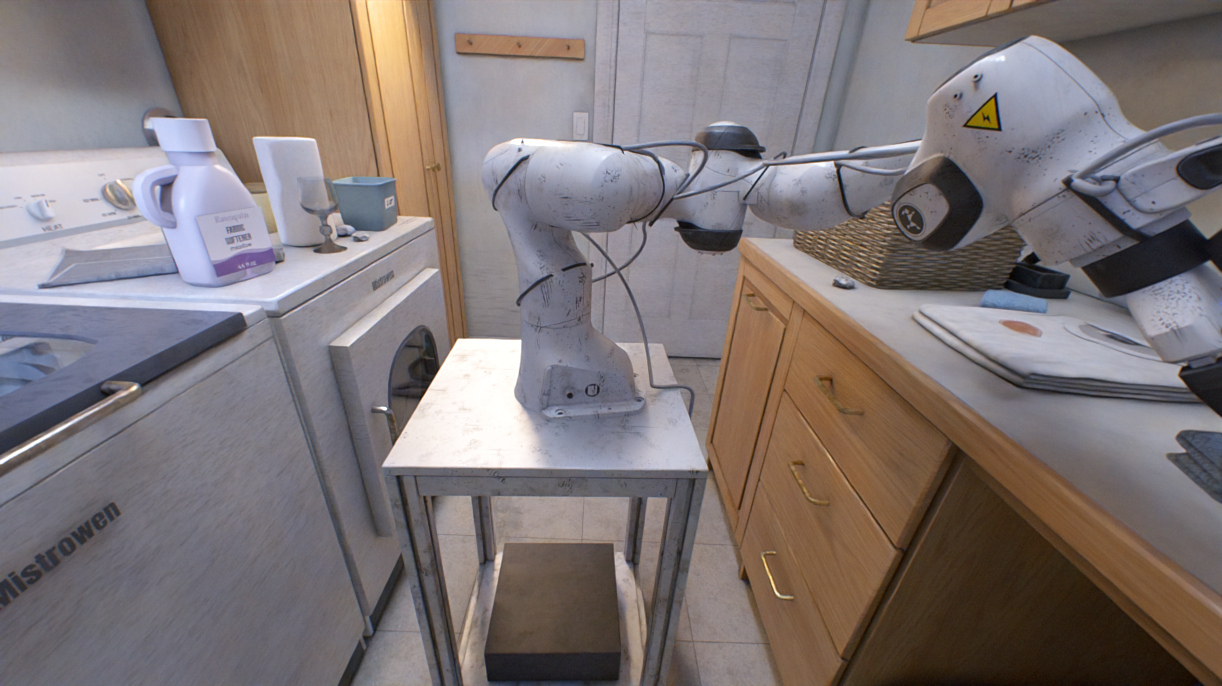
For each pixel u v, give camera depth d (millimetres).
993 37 1024
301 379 773
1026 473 437
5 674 392
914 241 447
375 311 1000
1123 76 918
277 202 935
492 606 1057
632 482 597
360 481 988
